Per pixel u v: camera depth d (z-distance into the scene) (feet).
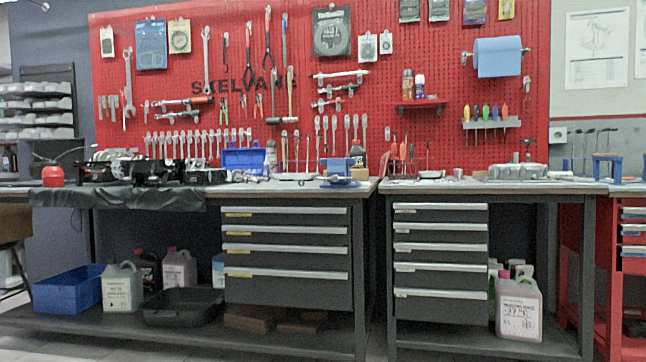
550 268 6.816
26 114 9.226
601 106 6.472
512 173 5.189
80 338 6.930
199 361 6.040
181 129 8.207
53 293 6.713
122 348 6.519
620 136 6.437
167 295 6.984
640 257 4.875
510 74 6.189
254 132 7.825
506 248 6.963
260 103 7.643
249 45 7.614
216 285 7.200
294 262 5.212
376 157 7.285
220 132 7.995
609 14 6.352
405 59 7.046
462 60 6.817
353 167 6.816
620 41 6.341
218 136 7.934
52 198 5.926
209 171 5.777
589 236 4.817
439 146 7.007
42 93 8.775
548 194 4.908
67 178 7.336
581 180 4.855
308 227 5.063
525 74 6.603
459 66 6.840
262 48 7.789
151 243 8.700
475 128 6.752
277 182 6.292
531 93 6.456
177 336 5.772
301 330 5.747
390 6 7.047
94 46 8.574
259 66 7.708
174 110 8.216
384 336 6.720
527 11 6.534
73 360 6.171
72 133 8.881
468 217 5.136
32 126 9.209
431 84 6.969
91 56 8.628
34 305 6.809
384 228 7.452
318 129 7.506
